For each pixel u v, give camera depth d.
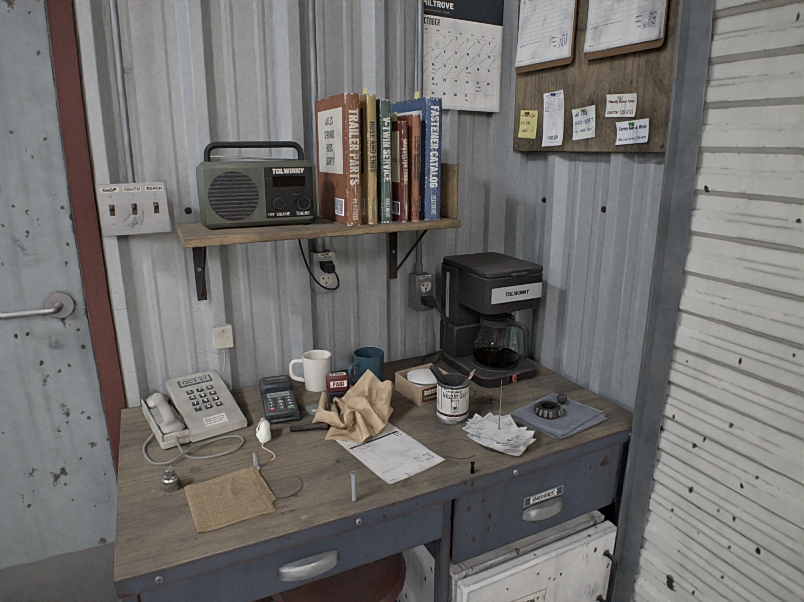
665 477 1.171
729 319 0.996
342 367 1.584
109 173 1.176
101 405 1.394
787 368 0.908
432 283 1.553
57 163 1.222
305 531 0.884
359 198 1.165
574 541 1.205
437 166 1.241
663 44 1.083
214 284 1.336
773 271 0.913
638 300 1.279
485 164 1.632
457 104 1.504
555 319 1.558
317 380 1.386
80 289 1.308
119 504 0.935
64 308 1.293
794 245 0.872
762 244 0.929
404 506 0.965
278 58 1.293
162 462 1.055
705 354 1.050
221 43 1.235
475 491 1.034
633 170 1.243
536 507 1.128
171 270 1.309
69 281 1.292
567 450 1.125
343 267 1.510
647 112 1.142
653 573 1.227
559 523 1.188
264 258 1.404
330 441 1.155
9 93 1.146
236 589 0.863
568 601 1.238
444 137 1.530
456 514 1.040
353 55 1.377
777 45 0.852
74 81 1.097
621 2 1.143
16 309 1.254
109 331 1.248
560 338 1.551
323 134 1.247
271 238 1.086
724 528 1.061
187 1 1.159
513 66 1.549
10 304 1.246
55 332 1.305
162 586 0.794
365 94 1.129
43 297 1.275
